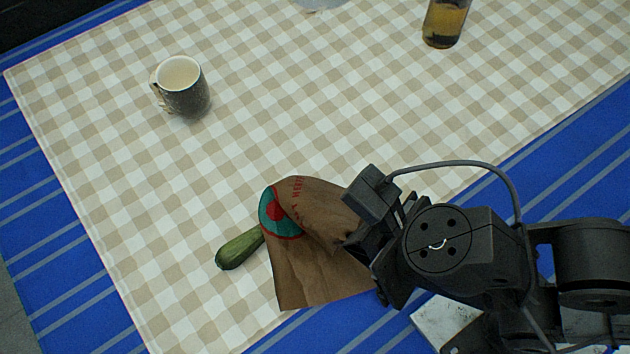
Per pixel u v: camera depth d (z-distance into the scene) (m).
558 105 0.817
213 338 0.650
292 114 0.820
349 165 0.771
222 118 0.819
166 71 0.768
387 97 0.832
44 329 0.661
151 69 0.873
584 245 0.349
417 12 0.925
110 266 0.701
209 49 0.892
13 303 1.482
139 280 0.690
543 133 0.792
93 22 0.932
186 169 0.774
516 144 0.783
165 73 0.769
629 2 0.926
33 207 0.749
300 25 0.916
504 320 0.520
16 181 0.771
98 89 0.854
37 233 0.728
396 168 0.767
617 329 0.457
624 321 0.456
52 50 0.899
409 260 0.356
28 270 0.701
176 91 0.724
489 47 0.880
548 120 0.803
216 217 0.733
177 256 0.706
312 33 0.905
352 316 0.661
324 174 0.764
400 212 0.445
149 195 0.753
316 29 0.910
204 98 0.772
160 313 0.667
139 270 0.697
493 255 0.317
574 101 0.820
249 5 0.943
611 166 0.761
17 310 1.472
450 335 0.631
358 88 0.843
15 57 0.894
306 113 0.820
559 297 0.357
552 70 0.852
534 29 0.898
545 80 0.842
